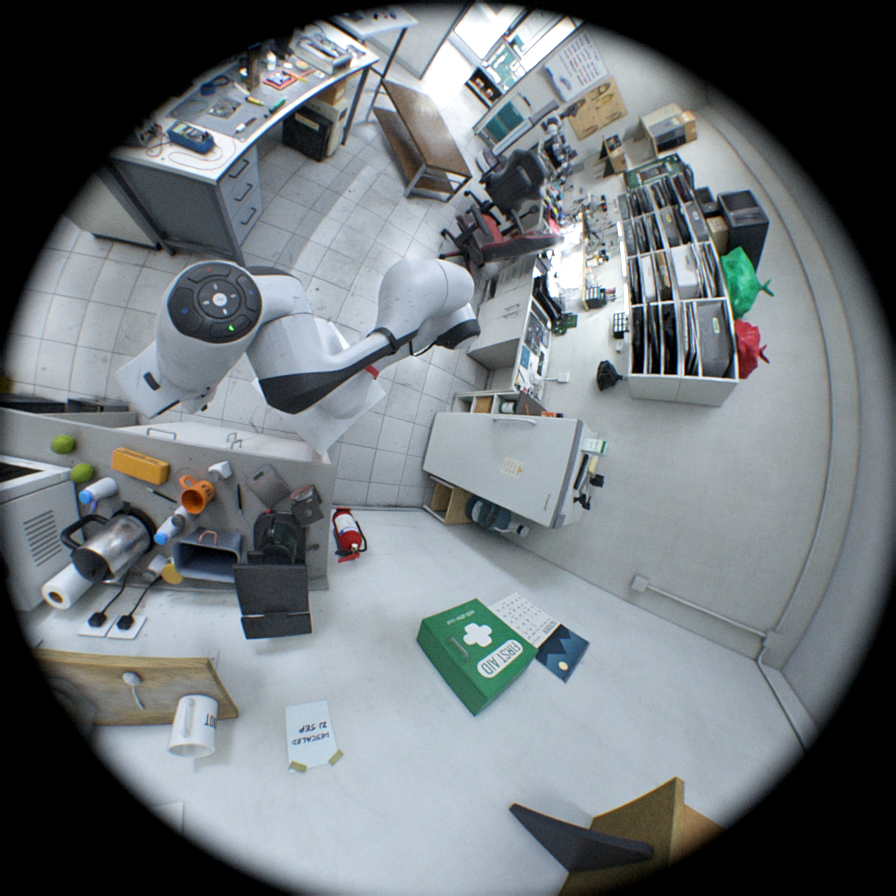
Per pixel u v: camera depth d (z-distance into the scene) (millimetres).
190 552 352
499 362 2013
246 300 94
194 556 363
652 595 828
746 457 539
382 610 680
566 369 1545
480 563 1252
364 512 1590
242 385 948
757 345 342
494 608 829
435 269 248
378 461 1697
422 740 255
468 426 1508
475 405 1803
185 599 314
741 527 520
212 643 265
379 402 1592
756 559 418
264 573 340
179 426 552
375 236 1146
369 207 1010
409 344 444
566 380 1503
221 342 91
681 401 848
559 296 1382
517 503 1097
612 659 520
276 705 223
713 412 697
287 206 680
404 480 1893
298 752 151
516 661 447
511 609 836
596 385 1335
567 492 943
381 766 179
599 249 1227
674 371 848
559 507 917
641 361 970
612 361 1234
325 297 1118
